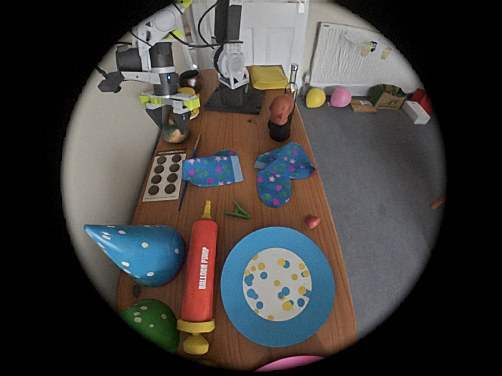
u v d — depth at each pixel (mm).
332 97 1806
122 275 274
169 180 380
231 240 309
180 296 259
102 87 232
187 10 1182
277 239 294
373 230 1112
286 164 393
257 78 566
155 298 256
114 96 314
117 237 185
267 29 1249
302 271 269
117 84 242
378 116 1792
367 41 1311
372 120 1752
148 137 446
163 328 207
